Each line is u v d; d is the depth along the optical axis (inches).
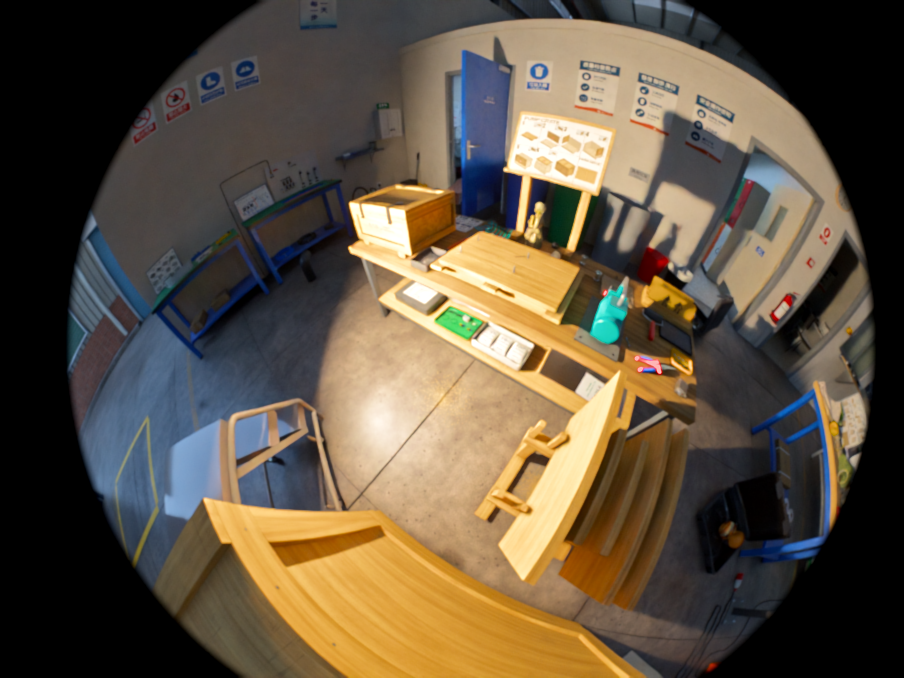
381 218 37.94
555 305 30.16
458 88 104.80
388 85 72.50
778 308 41.79
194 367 51.44
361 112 75.08
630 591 10.62
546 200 97.39
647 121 44.12
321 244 99.96
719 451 37.64
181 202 31.17
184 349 56.59
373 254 44.15
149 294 31.59
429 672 4.83
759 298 51.04
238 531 6.66
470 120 60.05
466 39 45.64
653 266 75.14
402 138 106.13
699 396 49.13
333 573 11.26
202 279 55.33
